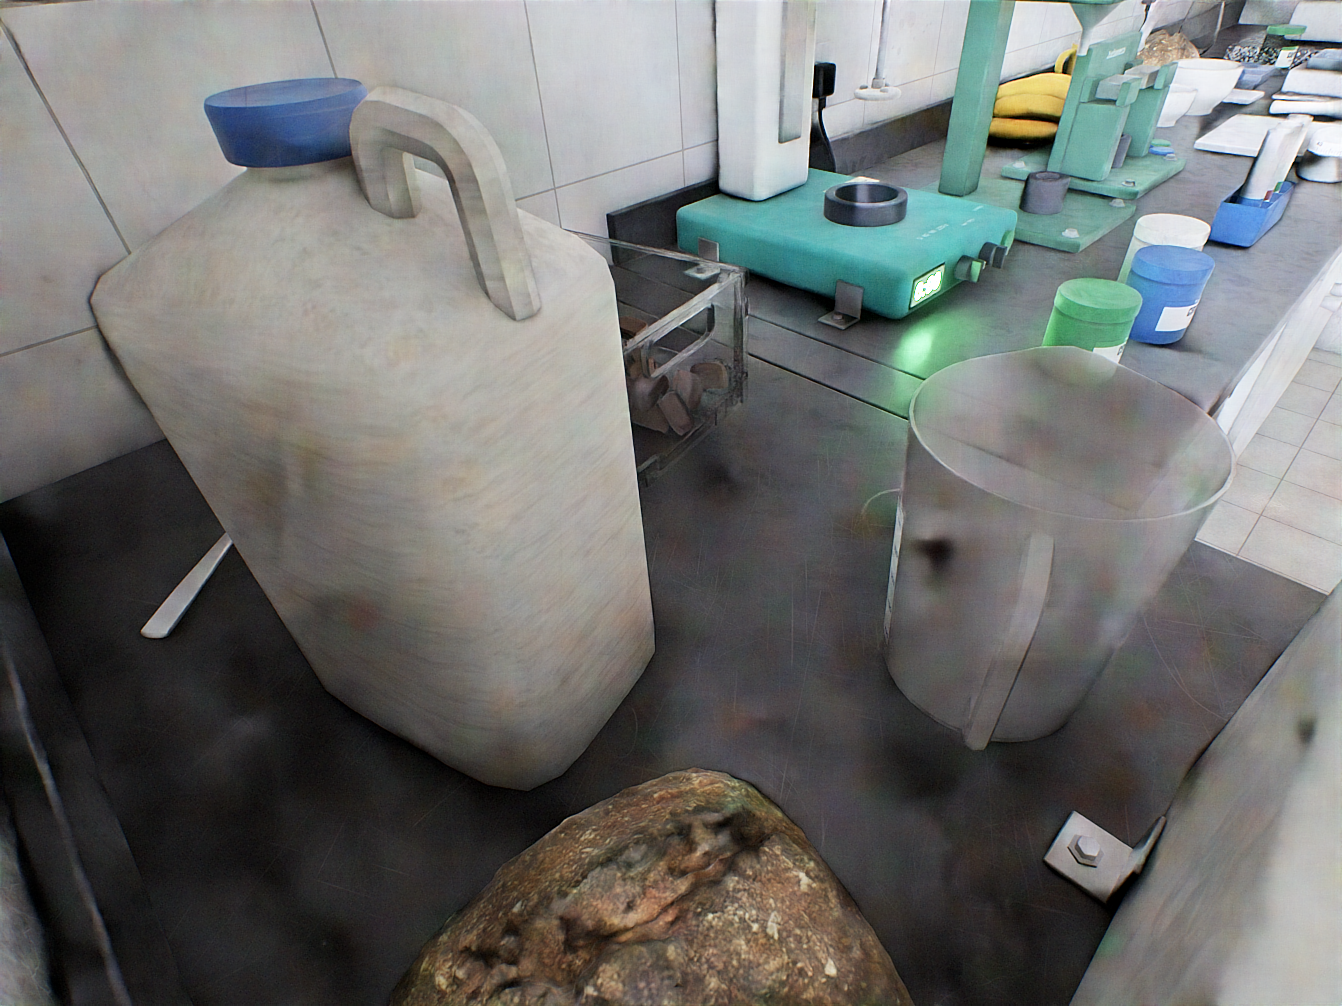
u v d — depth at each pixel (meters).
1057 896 0.310
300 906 0.319
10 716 0.330
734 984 0.217
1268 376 1.319
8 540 0.520
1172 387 0.618
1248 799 0.183
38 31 0.468
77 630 0.450
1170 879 0.219
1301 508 1.835
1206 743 0.362
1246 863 0.151
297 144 0.224
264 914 0.317
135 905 0.300
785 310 0.762
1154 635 0.415
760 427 0.594
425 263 0.231
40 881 0.272
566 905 0.234
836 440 0.576
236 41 0.542
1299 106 1.292
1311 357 2.409
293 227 0.226
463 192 0.211
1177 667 0.397
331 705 0.400
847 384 0.641
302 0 0.559
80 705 0.407
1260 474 1.946
